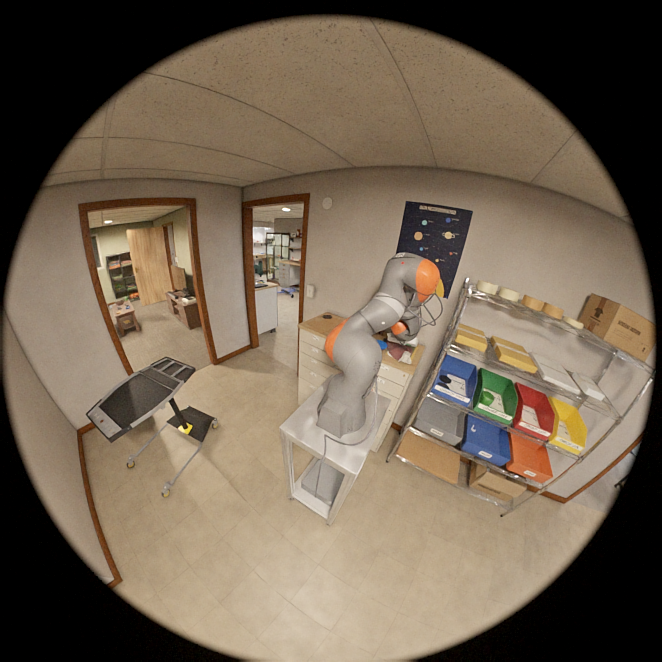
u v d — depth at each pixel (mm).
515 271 941
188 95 372
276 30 178
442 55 203
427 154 822
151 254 3978
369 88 408
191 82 310
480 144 562
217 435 1681
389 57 255
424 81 320
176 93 340
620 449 626
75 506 584
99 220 2419
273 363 2790
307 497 1202
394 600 697
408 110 492
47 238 663
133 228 4011
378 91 417
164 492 1065
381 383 1333
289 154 1071
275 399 2194
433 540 1025
